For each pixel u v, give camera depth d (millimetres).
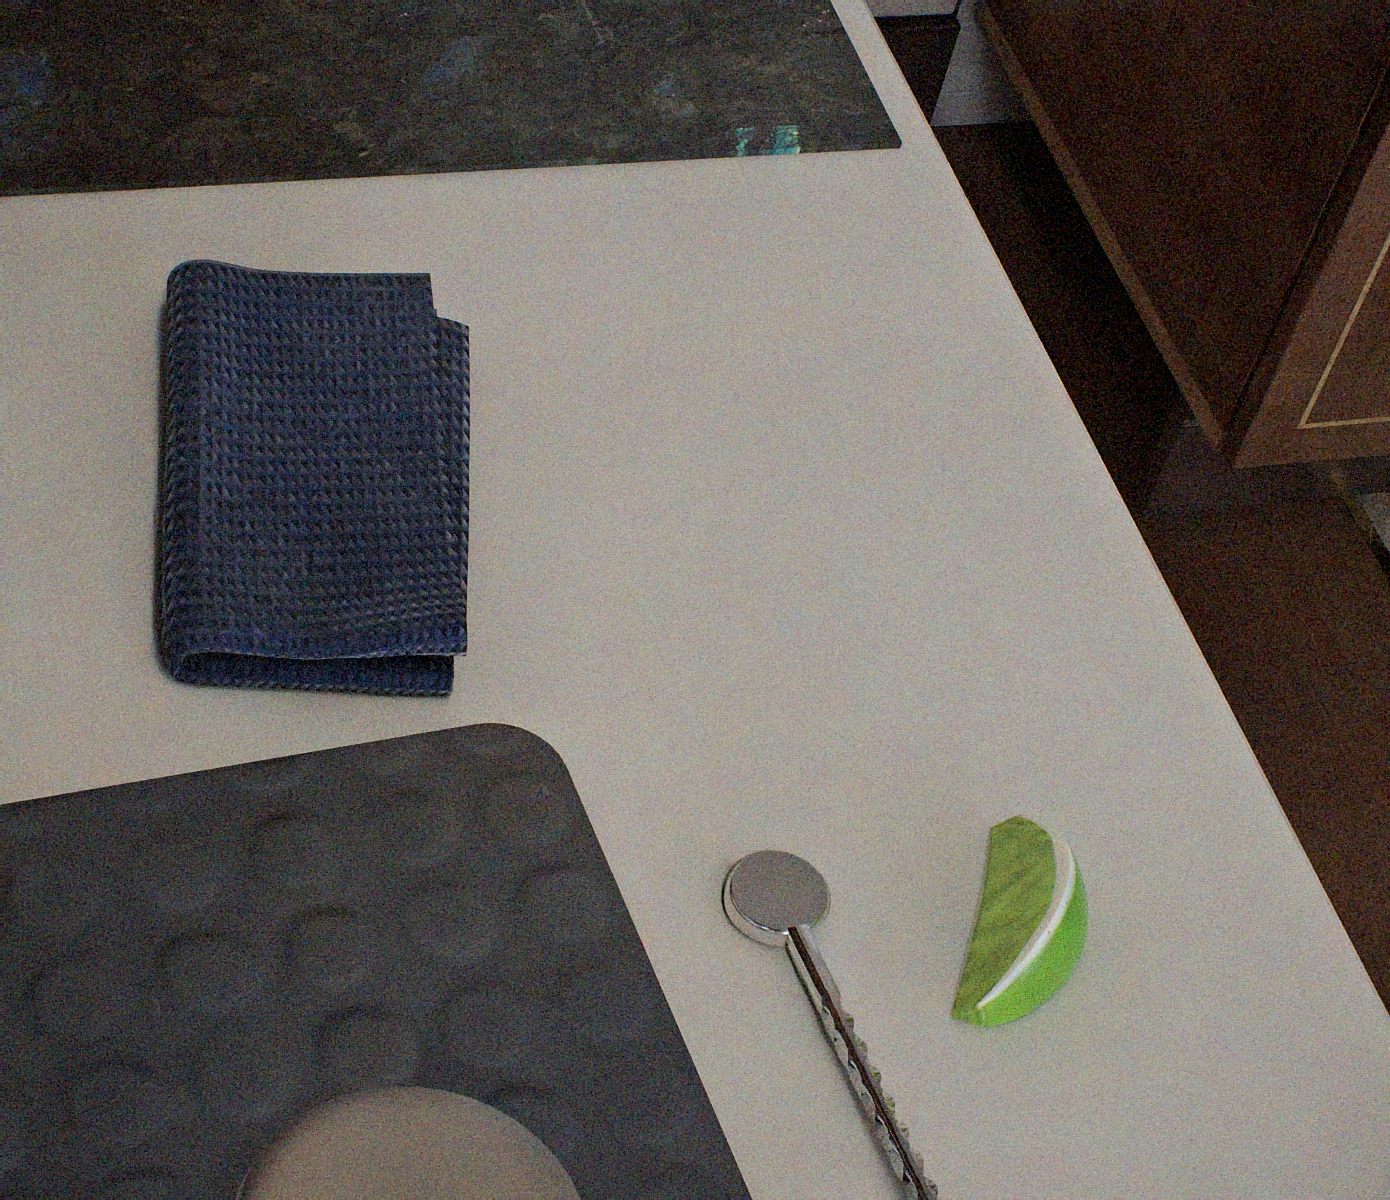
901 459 773
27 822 645
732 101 851
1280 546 2129
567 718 697
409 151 811
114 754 666
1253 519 2142
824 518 754
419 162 809
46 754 663
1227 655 2050
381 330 749
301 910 643
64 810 649
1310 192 1874
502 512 735
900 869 686
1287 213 1901
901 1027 658
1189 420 2055
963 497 768
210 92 812
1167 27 2017
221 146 799
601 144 828
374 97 823
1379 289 1904
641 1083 631
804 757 702
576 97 839
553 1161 285
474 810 669
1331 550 2136
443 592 693
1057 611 748
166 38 823
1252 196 1938
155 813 653
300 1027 624
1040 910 662
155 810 653
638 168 828
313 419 727
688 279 802
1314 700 2038
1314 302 1895
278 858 651
